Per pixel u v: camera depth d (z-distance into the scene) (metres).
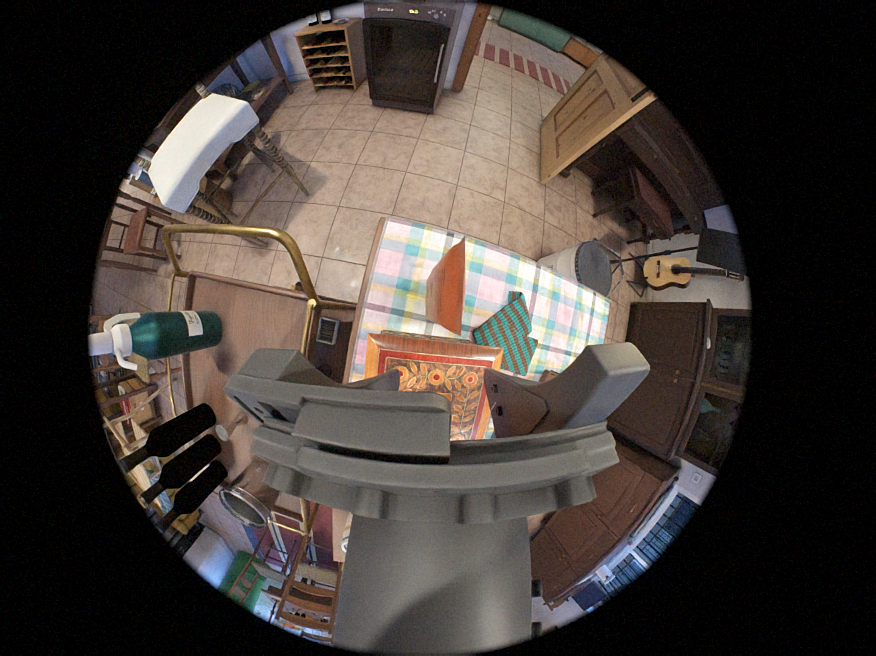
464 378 0.231
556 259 0.975
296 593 0.571
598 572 0.575
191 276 0.322
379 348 0.218
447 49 0.465
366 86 0.939
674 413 0.693
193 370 0.357
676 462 0.640
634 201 0.784
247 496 0.271
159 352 0.182
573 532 1.015
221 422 0.377
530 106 1.085
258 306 0.372
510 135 1.099
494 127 1.082
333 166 1.008
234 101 0.251
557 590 0.668
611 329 1.323
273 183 0.712
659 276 1.008
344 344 0.840
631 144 0.522
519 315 0.346
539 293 0.361
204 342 0.305
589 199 1.211
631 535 0.533
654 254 0.687
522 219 1.162
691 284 0.829
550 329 0.370
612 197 1.242
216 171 0.869
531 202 1.159
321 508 1.184
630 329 1.314
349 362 0.337
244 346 0.374
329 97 0.919
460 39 0.504
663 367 0.890
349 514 0.346
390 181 1.059
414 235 0.329
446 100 1.022
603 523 0.809
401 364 0.223
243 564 0.944
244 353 0.376
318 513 1.186
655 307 1.034
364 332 0.334
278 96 0.842
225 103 0.242
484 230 1.142
